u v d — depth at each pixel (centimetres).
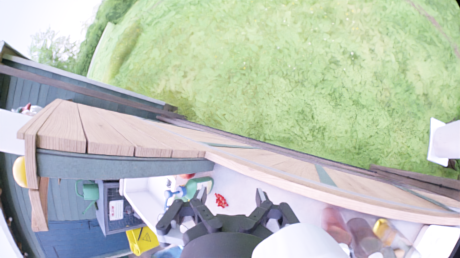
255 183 43.6
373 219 21.5
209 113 209.1
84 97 129.8
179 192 40.9
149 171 31.5
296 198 36.1
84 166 19.3
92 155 20.6
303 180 35.8
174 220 13.1
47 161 13.4
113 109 164.0
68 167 16.8
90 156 20.2
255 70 183.5
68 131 19.5
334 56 127.6
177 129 99.1
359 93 112.2
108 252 163.0
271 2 181.8
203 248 7.2
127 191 95.1
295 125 145.4
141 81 362.1
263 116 167.0
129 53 482.9
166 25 348.2
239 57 197.8
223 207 47.0
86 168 19.7
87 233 136.1
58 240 91.2
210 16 253.7
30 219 61.0
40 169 12.2
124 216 193.7
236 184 47.0
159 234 10.8
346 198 23.8
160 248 192.9
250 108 180.9
